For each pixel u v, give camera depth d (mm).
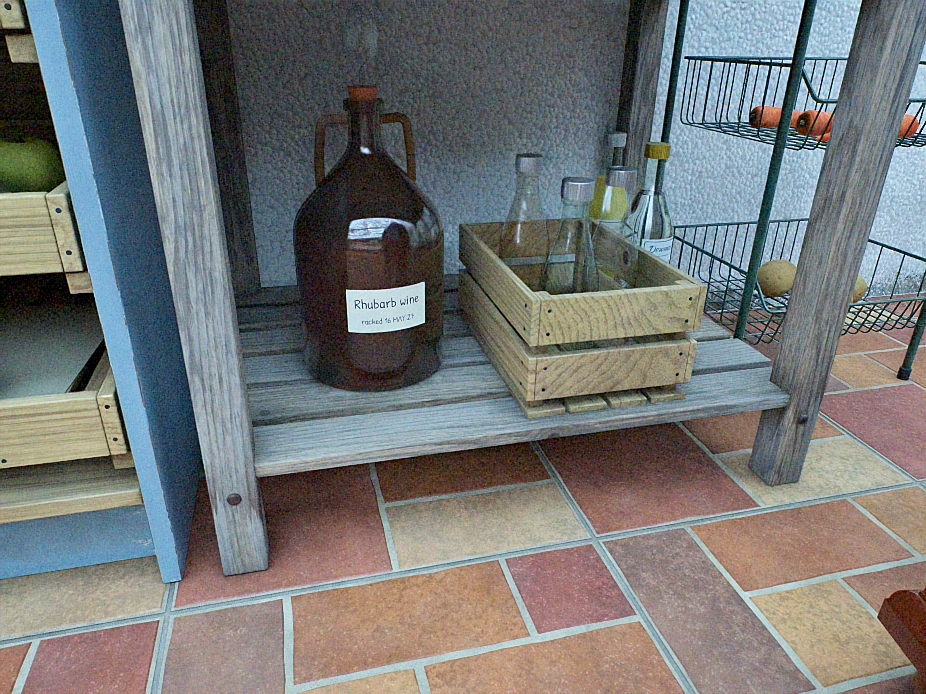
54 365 718
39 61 466
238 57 962
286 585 679
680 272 754
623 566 710
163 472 641
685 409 755
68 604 652
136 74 480
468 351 881
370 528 758
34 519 660
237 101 946
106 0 597
